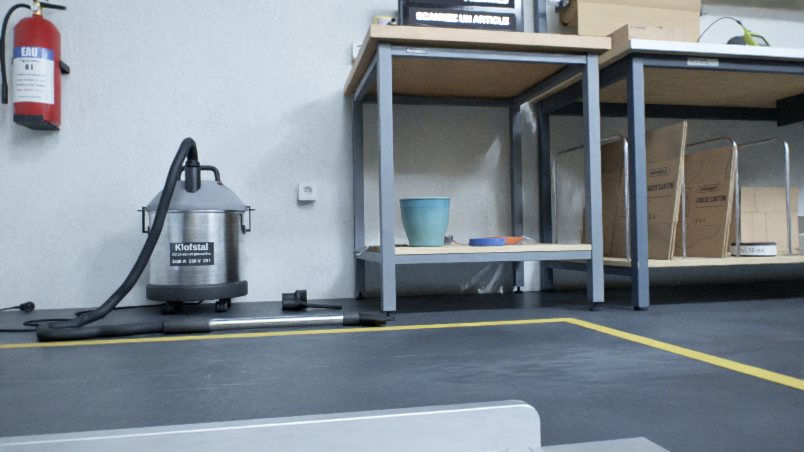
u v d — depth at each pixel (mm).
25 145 2288
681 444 717
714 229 2154
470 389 993
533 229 2696
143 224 2132
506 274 2666
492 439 616
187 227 2016
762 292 2439
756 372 1066
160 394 994
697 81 2353
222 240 2069
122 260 2349
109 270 2339
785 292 2422
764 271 2934
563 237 2724
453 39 1842
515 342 1417
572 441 735
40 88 2156
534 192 2701
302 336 1558
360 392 986
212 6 2438
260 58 2472
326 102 2522
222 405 922
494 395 953
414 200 2007
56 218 2305
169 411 894
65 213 2311
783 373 1059
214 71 2434
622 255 2305
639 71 1957
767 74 2261
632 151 1961
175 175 1872
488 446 615
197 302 2402
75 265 2314
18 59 2146
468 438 611
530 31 2714
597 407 876
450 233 2618
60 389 1037
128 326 1589
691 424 790
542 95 2554
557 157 2559
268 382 1065
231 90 2446
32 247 2285
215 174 2206
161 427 567
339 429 585
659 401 901
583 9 2531
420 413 602
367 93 2497
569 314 1889
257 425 571
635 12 2579
